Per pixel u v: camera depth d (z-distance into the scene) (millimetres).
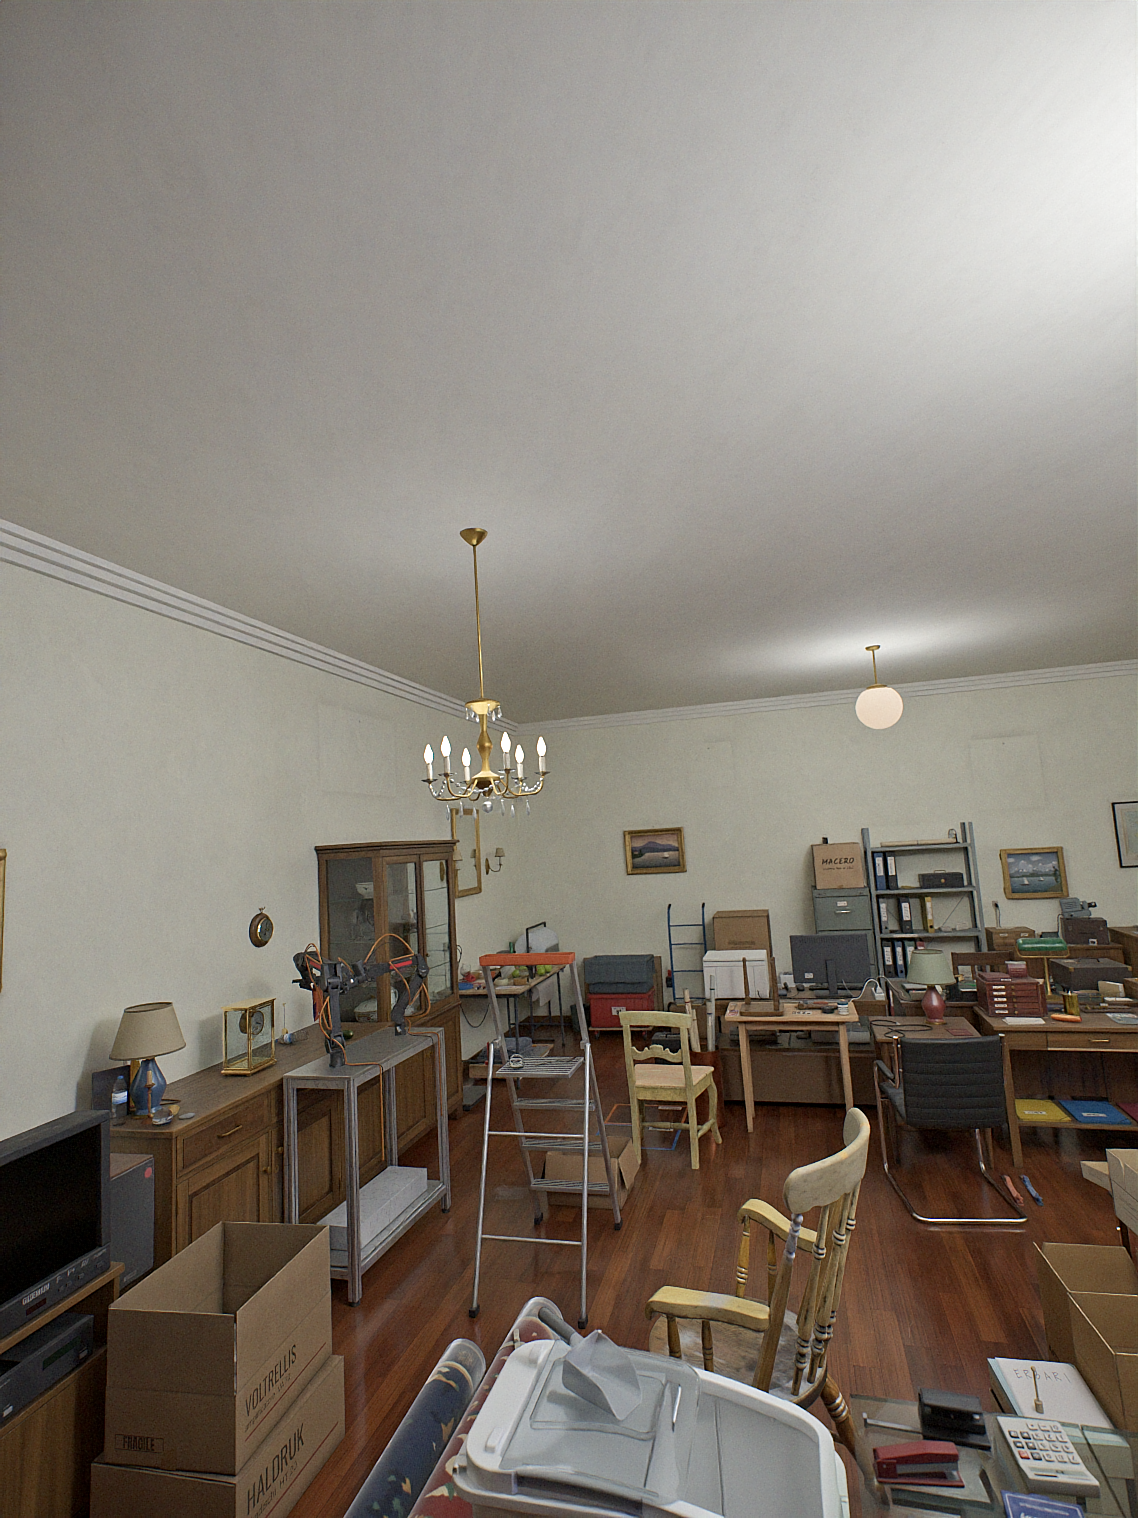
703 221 1760
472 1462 1525
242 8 1280
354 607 4295
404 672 5899
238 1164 3328
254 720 4475
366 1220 3600
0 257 1756
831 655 6214
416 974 4243
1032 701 7443
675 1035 5958
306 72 1384
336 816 5198
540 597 4313
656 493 3107
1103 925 6813
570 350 2180
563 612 4618
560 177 1623
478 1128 5399
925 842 7303
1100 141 1633
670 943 7868
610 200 1687
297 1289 2515
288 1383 2437
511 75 1409
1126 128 1608
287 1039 4250
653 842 8259
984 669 7197
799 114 1520
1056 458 3038
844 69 1439
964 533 3758
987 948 7256
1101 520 3712
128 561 3482
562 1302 3309
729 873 8041
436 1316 3269
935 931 7273
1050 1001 4822
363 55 1361
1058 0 1353
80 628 3415
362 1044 4046
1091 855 7210
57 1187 2349
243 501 2968
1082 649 6592
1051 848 7240
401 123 1486
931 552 3991
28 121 1451
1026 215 1812
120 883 3498
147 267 1802
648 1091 4675
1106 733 7262
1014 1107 4362
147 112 1442
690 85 1448
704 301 2018
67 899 3241
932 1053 3851
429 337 2091
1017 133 1598
